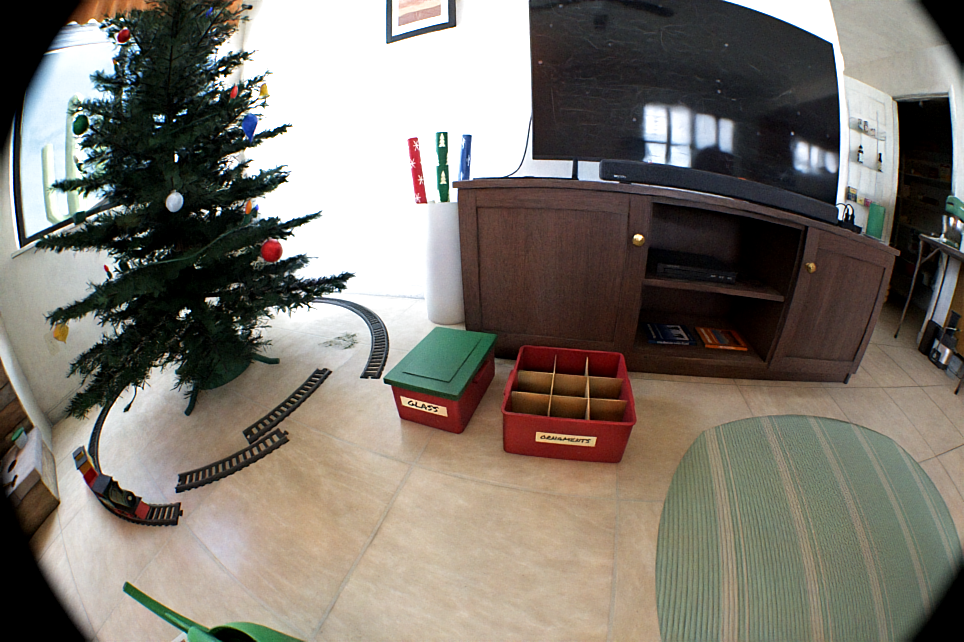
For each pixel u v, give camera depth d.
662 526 0.470
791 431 0.608
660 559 0.406
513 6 0.877
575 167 0.883
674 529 0.458
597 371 0.861
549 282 0.889
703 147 0.787
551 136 0.910
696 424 0.719
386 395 0.884
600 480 0.603
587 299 0.881
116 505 0.263
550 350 0.865
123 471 0.387
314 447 0.672
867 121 0.988
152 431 0.571
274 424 0.720
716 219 0.990
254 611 0.264
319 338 1.205
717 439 0.651
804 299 0.678
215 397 0.793
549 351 0.867
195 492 0.450
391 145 1.275
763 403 0.744
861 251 0.533
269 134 0.816
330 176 1.412
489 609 0.360
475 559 0.450
